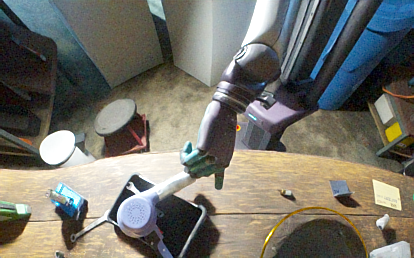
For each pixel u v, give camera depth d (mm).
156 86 1562
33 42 1076
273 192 551
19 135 1172
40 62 1061
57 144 947
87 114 1447
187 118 1532
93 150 1406
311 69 570
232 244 521
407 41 1612
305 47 457
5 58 1036
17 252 438
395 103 1297
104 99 1489
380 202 590
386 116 1521
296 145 1597
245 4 997
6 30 1065
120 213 374
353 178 591
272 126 656
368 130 1760
